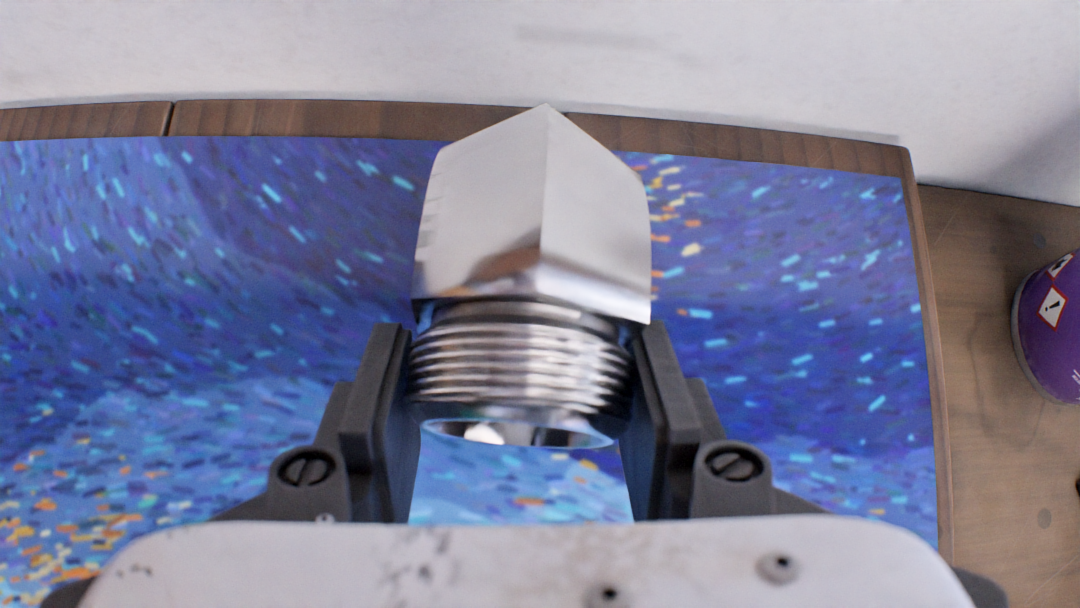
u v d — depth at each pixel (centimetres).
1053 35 20.2
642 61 24.2
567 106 27.1
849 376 24.1
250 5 21.1
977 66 22.6
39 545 19.8
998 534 25.9
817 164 26.6
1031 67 22.2
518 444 15.1
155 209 23.6
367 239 24.0
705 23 22.0
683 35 22.7
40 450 20.8
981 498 26.4
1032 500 26.5
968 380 27.8
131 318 22.4
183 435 21.5
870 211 26.1
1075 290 24.6
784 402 23.6
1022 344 27.9
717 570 7.2
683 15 21.7
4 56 22.0
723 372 23.7
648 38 23.0
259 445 21.7
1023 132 26.4
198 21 21.6
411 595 6.9
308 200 24.2
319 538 7.6
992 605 8.8
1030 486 26.7
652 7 21.4
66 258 22.8
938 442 23.8
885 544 7.4
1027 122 25.7
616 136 26.1
